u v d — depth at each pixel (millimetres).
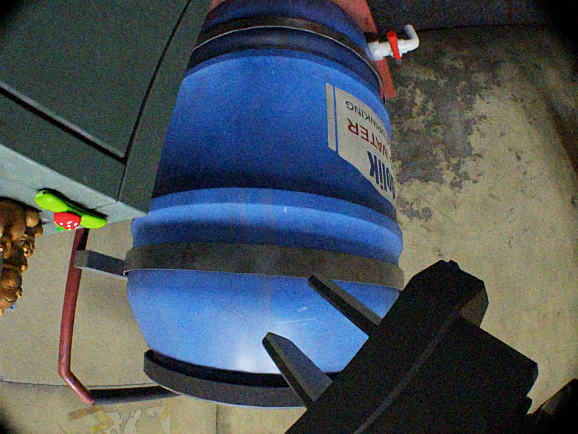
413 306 100
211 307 266
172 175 330
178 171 325
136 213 165
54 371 395
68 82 119
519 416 57
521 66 643
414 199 717
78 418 406
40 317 397
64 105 118
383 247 334
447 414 72
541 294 495
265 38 365
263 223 284
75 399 416
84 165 132
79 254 390
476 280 99
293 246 281
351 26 443
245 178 298
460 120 710
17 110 94
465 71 735
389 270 321
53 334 414
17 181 122
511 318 519
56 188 132
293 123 321
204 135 327
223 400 262
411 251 685
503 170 620
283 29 372
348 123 348
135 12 156
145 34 167
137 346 590
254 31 373
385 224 333
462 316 93
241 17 393
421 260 667
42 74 104
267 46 358
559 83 564
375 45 484
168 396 544
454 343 85
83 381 446
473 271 599
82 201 150
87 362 467
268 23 368
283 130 317
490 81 688
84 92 129
